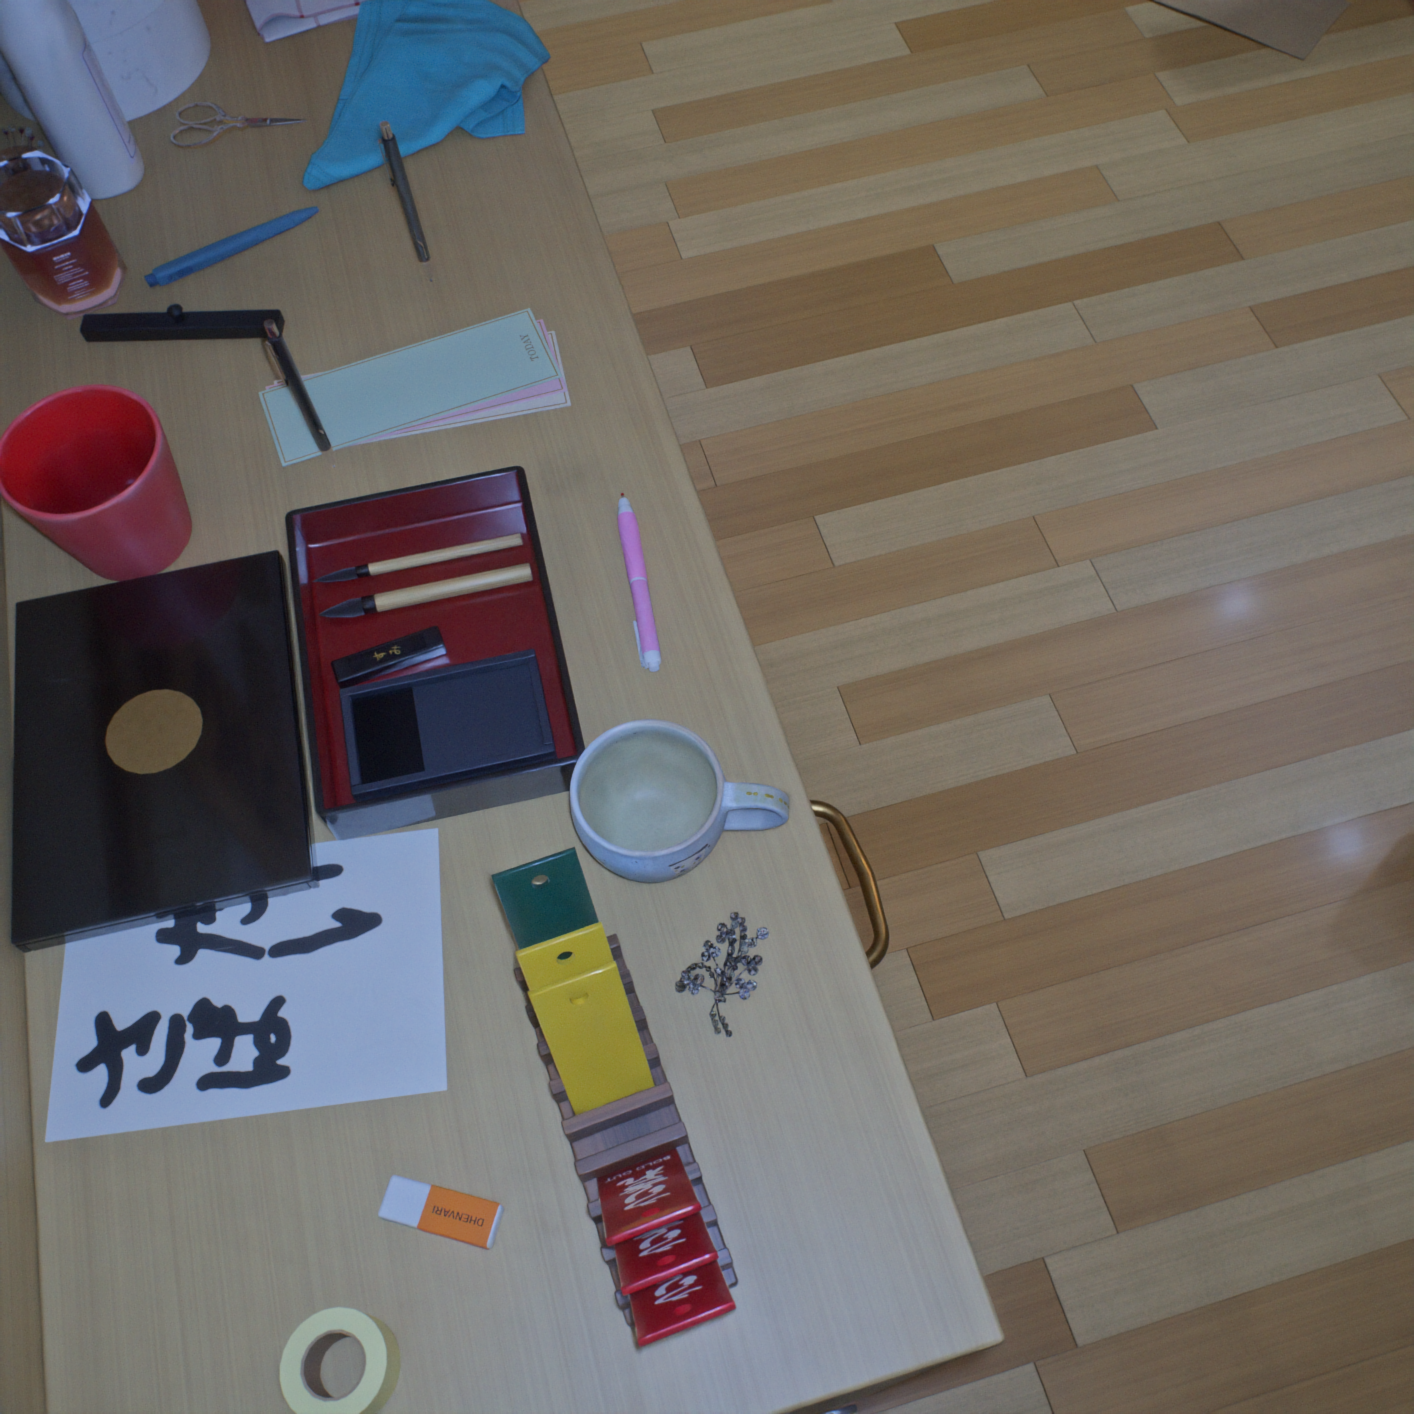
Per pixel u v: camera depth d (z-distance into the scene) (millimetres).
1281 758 1804
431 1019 775
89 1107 758
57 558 940
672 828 821
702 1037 766
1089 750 1819
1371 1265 1504
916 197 2336
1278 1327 1477
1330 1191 1543
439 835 831
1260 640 1892
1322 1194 1541
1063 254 2260
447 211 1094
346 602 895
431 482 912
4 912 795
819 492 2040
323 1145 744
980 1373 1465
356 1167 738
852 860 938
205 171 1126
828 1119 742
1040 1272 1512
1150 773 1800
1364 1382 1449
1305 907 1704
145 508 867
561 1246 715
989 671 1882
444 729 849
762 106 2461
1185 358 2143
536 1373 687
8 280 1072
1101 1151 1571
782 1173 729
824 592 1953
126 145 1088
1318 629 1898
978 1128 1588
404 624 899
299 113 1157
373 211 1096
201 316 1027
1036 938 1696
